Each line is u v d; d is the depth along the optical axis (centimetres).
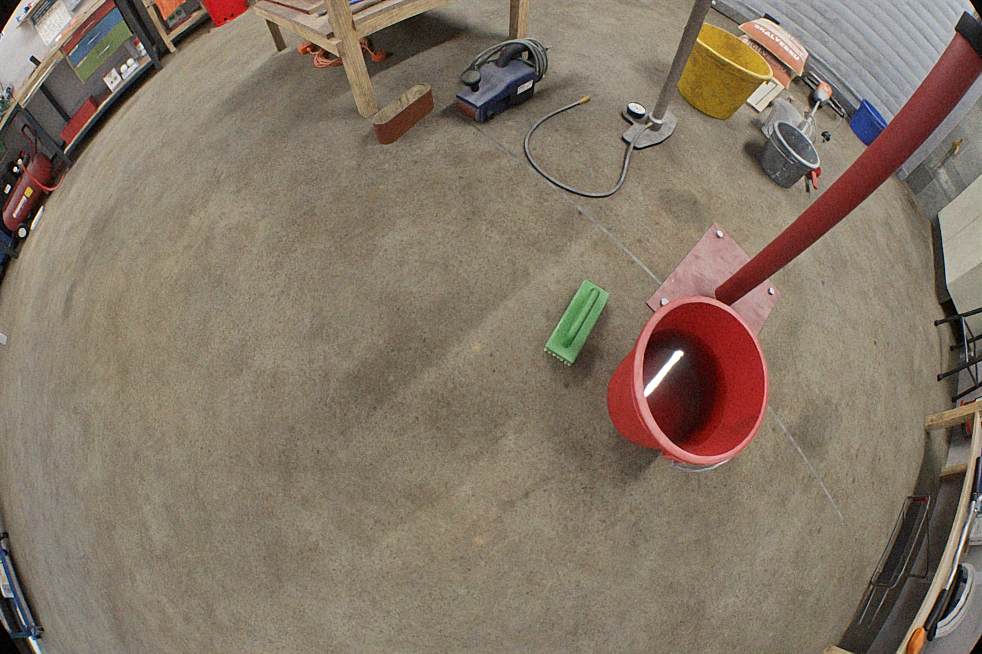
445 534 58.9
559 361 69.1
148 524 53.0
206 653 42.7
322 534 57.7
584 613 53.5
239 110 96.6
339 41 63.4
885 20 47.4
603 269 75.3
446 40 104.9
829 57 100.5
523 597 54.9
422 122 89.0
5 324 67.6
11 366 60.0
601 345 70.1
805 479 59.9
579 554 57.7
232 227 79.0
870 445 60.9
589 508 60.5
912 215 94.5
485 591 55.3
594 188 82.1
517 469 62.9
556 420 65.7
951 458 51.4
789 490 59.4
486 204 80.0
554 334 66.5
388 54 102.4
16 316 69.7
